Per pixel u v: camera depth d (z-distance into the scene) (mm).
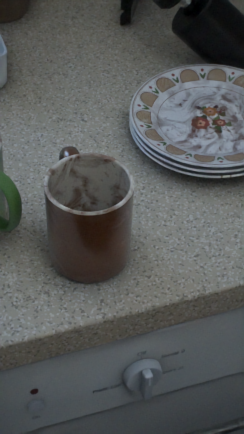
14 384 922
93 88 1130
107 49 1185
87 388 966
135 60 1170
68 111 1099
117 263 908
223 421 1111
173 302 904
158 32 1212
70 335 886
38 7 1248
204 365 1008
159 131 1036
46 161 1039
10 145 1056
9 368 890
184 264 935
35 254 942
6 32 1208
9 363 884
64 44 1191
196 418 1087
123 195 910
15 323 881
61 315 889
